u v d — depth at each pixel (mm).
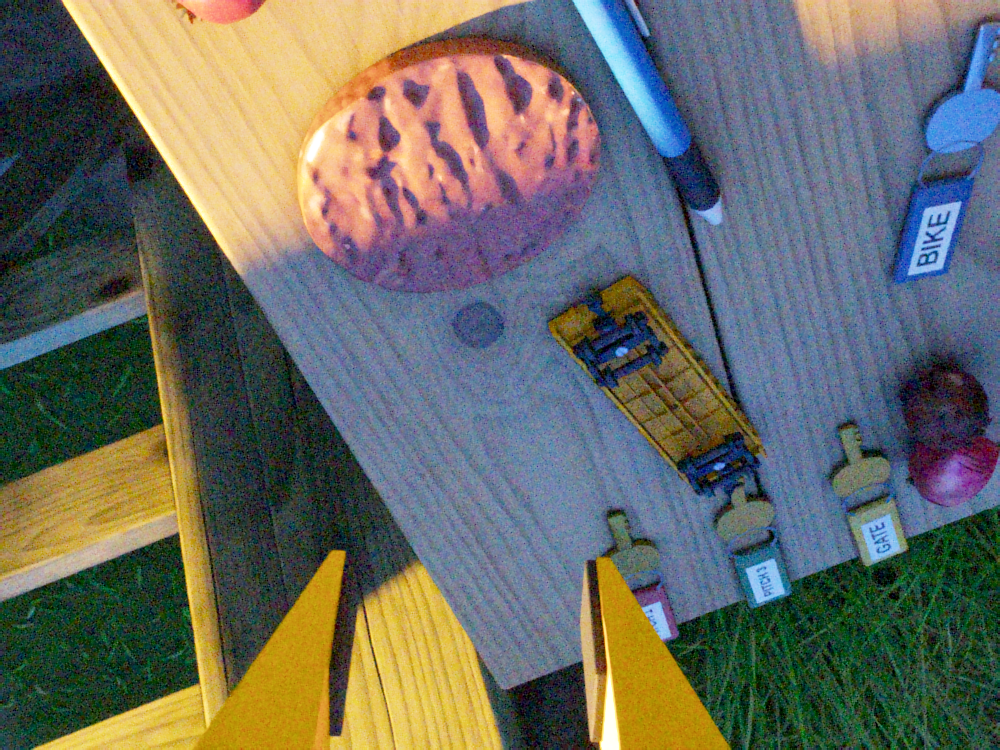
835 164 497
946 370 591
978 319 580
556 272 500
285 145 433
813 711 2330
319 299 481
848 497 643
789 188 500
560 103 437
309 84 420
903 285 553
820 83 469
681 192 481
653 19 434
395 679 828
